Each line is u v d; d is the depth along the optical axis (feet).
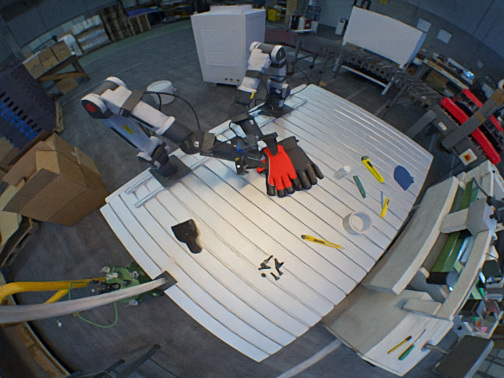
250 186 2.211
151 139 1.721
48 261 3.804
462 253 1.944
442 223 2.148
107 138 6.117
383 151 2.479
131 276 2.780
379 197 2.117
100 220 4.581
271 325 1.453
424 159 2.425
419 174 2.282
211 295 1.653
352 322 2.083
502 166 5.624
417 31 3.331
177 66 8.794
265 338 1.375
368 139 2.589
